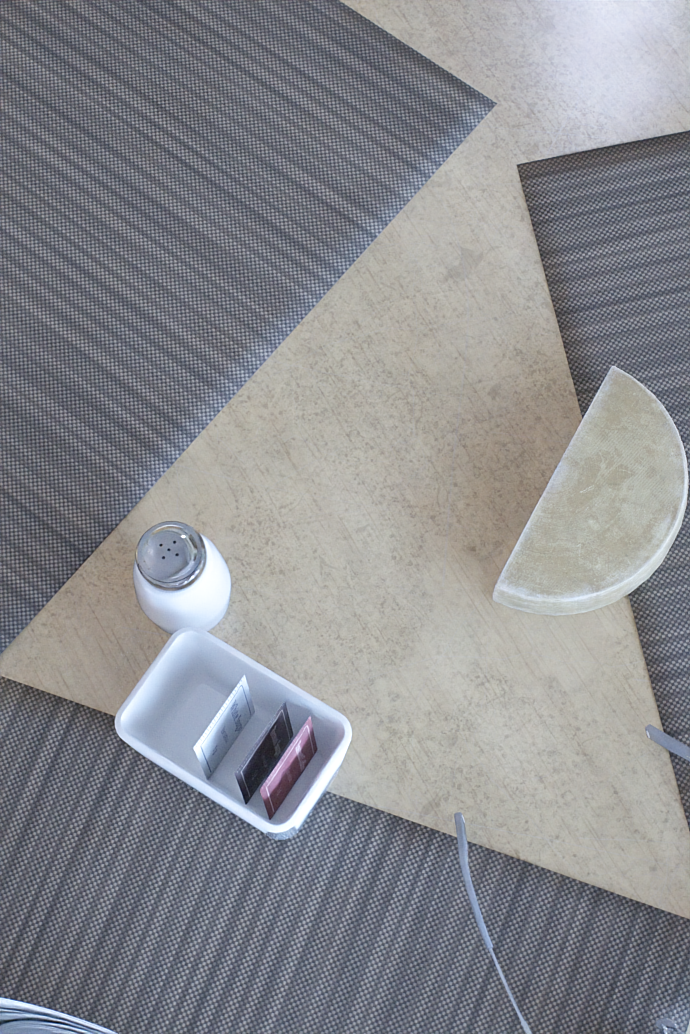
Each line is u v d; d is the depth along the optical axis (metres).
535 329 1.083
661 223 1.101
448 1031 0.950
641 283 1.088
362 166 1.125
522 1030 0.948
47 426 1.078
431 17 1.160
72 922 0.979
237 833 0.991
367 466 1.059
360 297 1.096
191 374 1.084
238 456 1.066
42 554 1.051
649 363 1.071
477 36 1.153
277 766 0.937
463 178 1.120
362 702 1.013
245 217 1.117
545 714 1.005
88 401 1.082
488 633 1.022
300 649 1.025
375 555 1.041
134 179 1.130
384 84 1.144
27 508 1.061
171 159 1.134
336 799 0.994
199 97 1.148
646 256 1.094
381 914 0.972
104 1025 0.961
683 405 1.061
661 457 1.020
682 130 1.123
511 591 1.002
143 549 0.974
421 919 0.970
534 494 1.048
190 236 1.115
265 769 0.978
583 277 1.092
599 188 1.111
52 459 1.070
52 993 0.968
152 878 0.985
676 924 0.961
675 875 0.972
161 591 0.978
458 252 1.103
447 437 1.063
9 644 1.033
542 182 1.115
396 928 0.969
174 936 0.974
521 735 1.002
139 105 1.148
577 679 1.010
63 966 0.972
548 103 1.134
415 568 1.037
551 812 0.987
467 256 1.102
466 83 1.141
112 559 1.049
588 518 1.011
